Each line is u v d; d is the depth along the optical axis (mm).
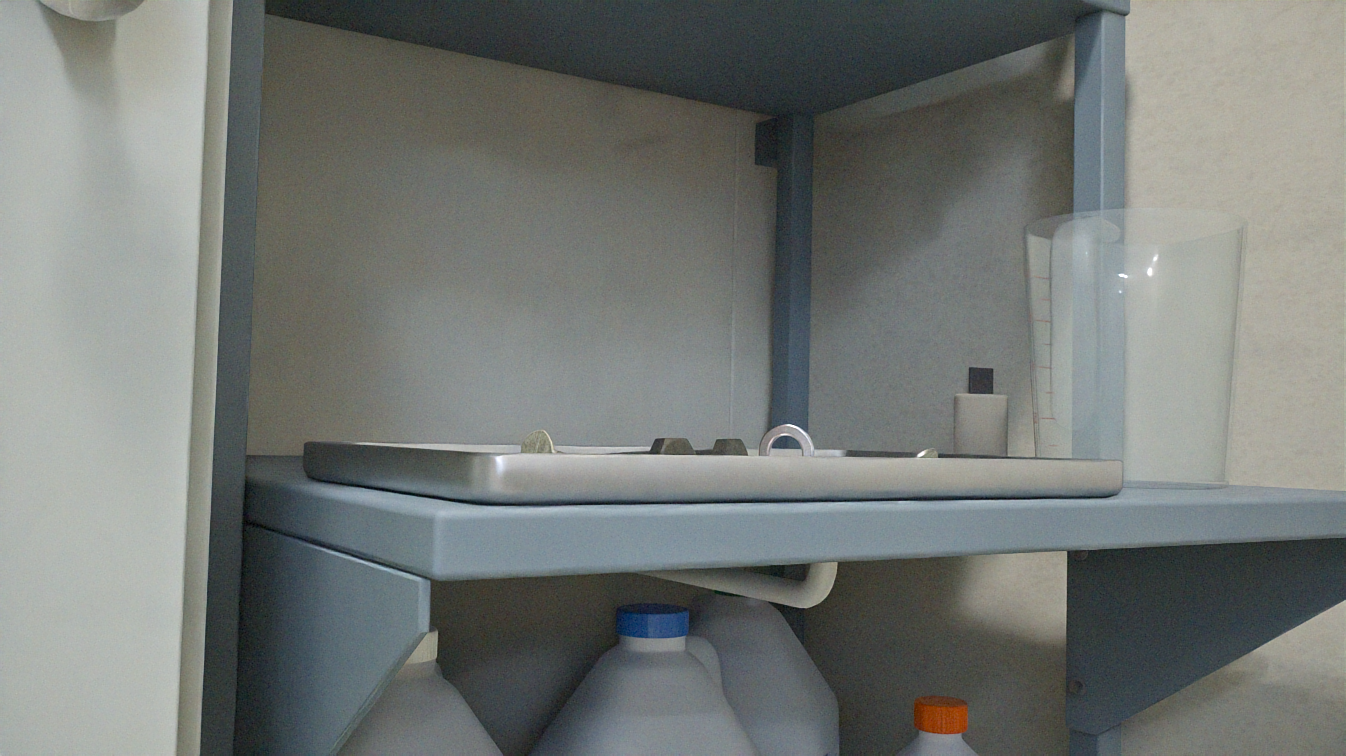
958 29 885
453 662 985
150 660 331
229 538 513
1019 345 956
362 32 924
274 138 920
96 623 324
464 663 990
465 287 1001
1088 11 841
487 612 1003
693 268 1124
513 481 363
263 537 490
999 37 900
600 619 1060
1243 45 808
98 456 325
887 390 1081
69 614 320
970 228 1006
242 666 508
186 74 340
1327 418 749
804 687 921
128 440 329
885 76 1004
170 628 334
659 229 1105
